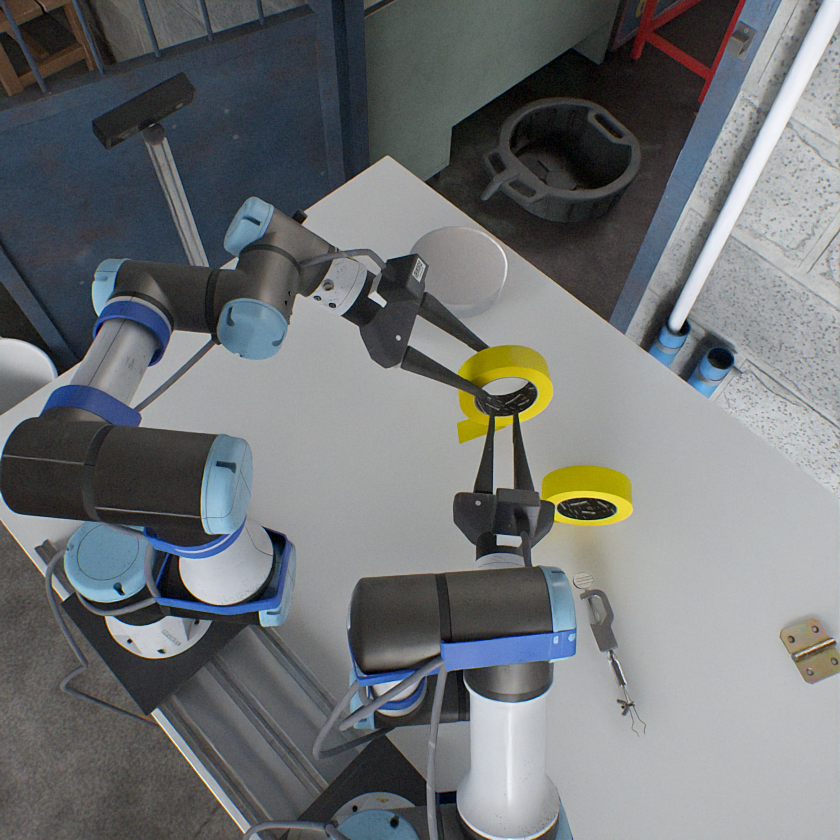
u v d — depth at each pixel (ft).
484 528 2.556
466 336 2.909
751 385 4.229
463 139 8.441
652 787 2.837
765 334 3.921
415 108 6.845
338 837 2.042
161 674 2.880
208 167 5.396
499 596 1.883
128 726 5.396
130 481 1.754
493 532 2.386
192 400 3.559
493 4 6.676
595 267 7.622
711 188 3.602
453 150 8.350
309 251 2.467
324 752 2.263
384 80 6.280
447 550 3.253
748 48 3.046
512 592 1.891
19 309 7.093
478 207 7.953
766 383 4.133
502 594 1.887
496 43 7.099
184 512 1.770
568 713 2.952
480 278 3.807
